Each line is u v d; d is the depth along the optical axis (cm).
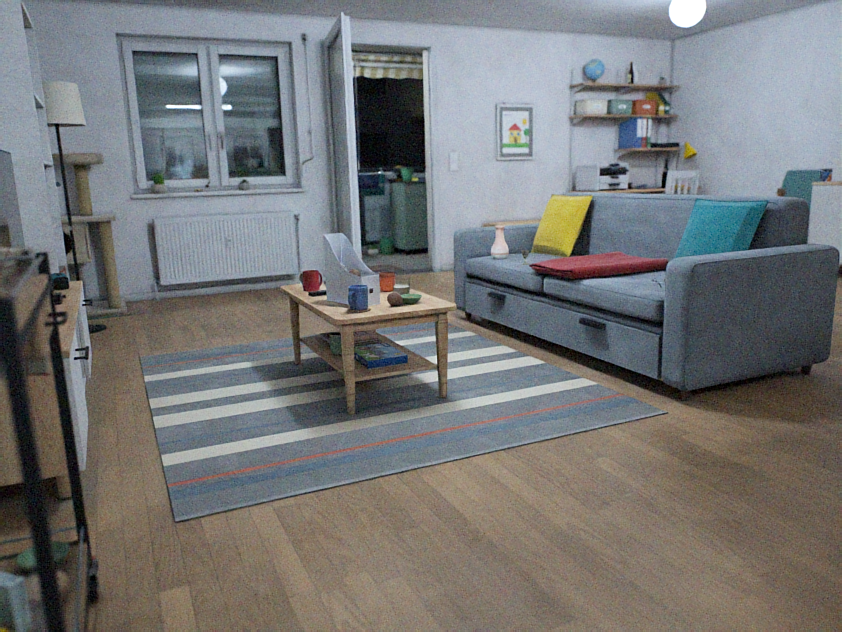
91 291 559.6
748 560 173.6
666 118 760.0
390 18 614.3
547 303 369.7
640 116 728.5
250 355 385.9
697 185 714.8
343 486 221.7
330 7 567.0
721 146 715.7
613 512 199.7
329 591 166.1
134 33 539.3
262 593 166.1
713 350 284.2
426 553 181.3
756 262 286.1
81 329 305.2
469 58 661.4
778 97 649.9
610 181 699.8
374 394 311.2
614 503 205.0
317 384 328.7
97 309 522.7
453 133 668.5
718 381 289.9
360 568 175.4
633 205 394.1
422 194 822.3
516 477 224.3
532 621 152.8
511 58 680.1
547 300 367.4
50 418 206.4
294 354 364.0
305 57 597.1
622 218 403.0
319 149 616.6
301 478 227.3
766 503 202.2
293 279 626.9
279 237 602.7
